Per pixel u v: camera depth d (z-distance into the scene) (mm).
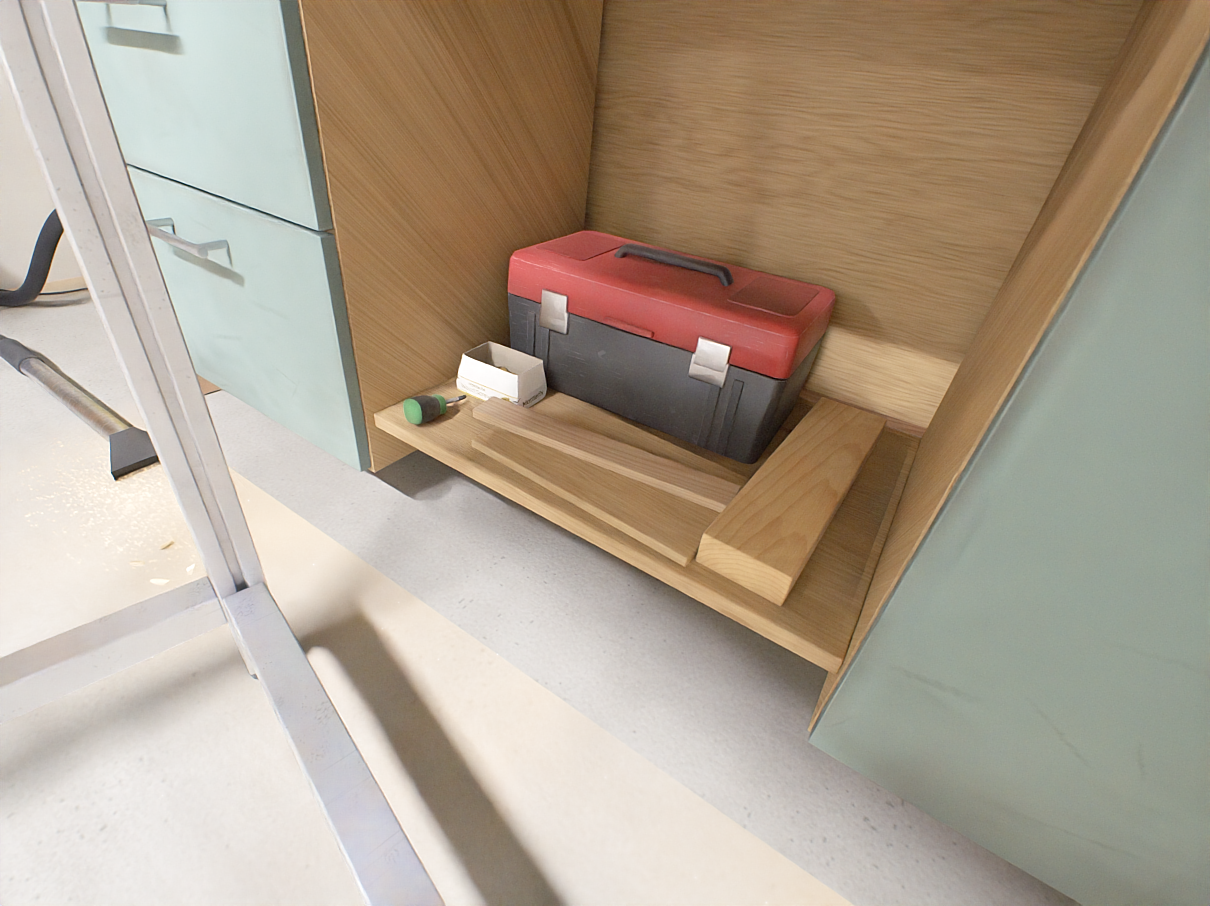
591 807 535
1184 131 231
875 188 743
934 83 668
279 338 721
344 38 529
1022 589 343
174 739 551
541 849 503
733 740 602
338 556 764
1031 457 311
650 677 655
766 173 807
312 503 846
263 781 528
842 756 484
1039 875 424
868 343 827
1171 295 254
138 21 601
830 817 548
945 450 462
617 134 903
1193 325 254
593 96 853
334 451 770
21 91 298
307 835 496
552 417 738
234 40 528
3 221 1307
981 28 627
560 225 906
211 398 1056
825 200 780
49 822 484
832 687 482
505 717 600
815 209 792
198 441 442
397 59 579
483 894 472
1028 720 377
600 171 946
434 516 847
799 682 668
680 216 902
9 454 873
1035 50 611
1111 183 291
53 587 682
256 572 532
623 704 624
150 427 415
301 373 728
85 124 321
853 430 727
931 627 387
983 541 343
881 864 518
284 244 624
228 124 588
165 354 400
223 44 539
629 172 918
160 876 462
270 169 581
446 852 495
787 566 510
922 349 791
